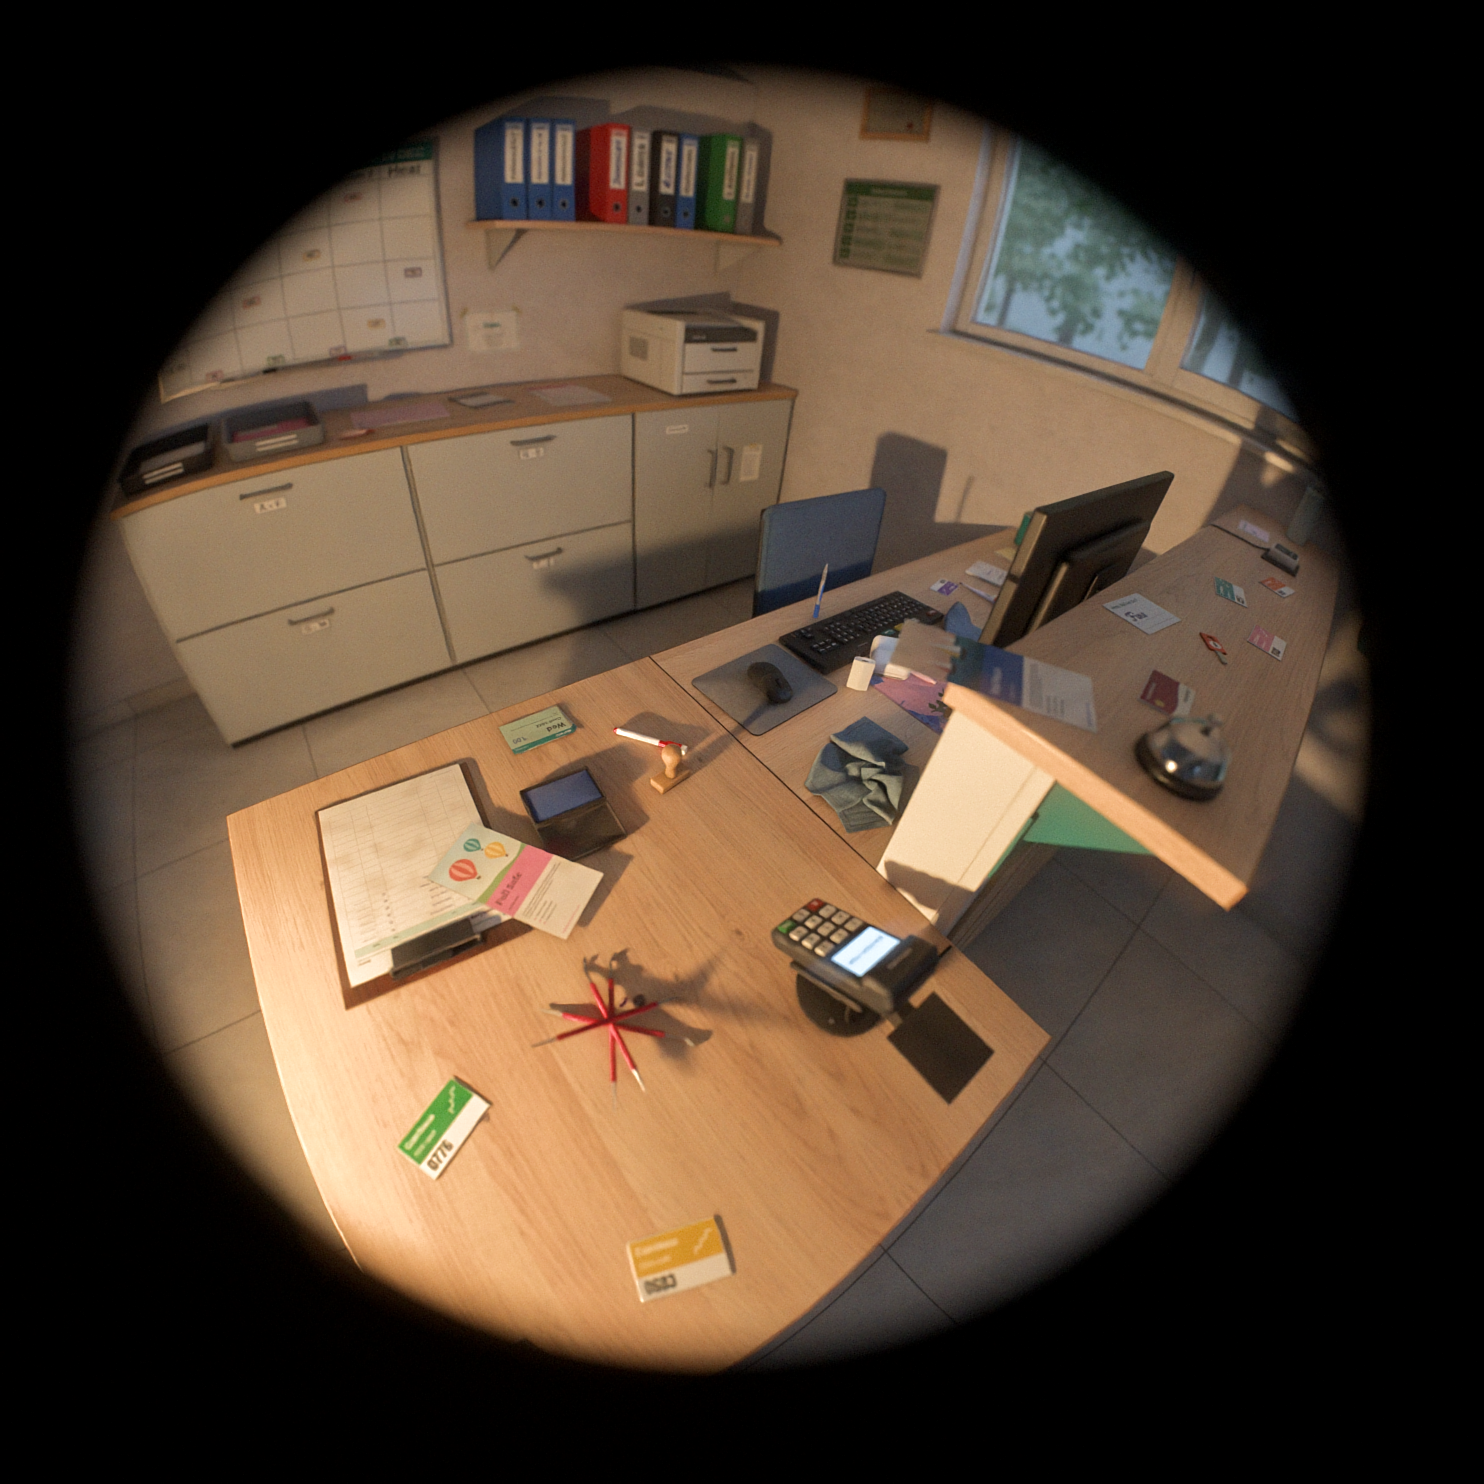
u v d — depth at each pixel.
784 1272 0.457
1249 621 0.758
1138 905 1.645
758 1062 0.603
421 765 0.873
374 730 1.920
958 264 1.670
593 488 2.056
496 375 2.046
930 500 2.094
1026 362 1.591
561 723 0.966
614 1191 0.499
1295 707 0.599
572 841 0.793
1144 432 1.452
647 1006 0.621
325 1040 0.566
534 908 0.709
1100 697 0.568
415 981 0.628
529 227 1.568
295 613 1.647
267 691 1.718
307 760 1.789
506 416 1.751
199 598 1.440
